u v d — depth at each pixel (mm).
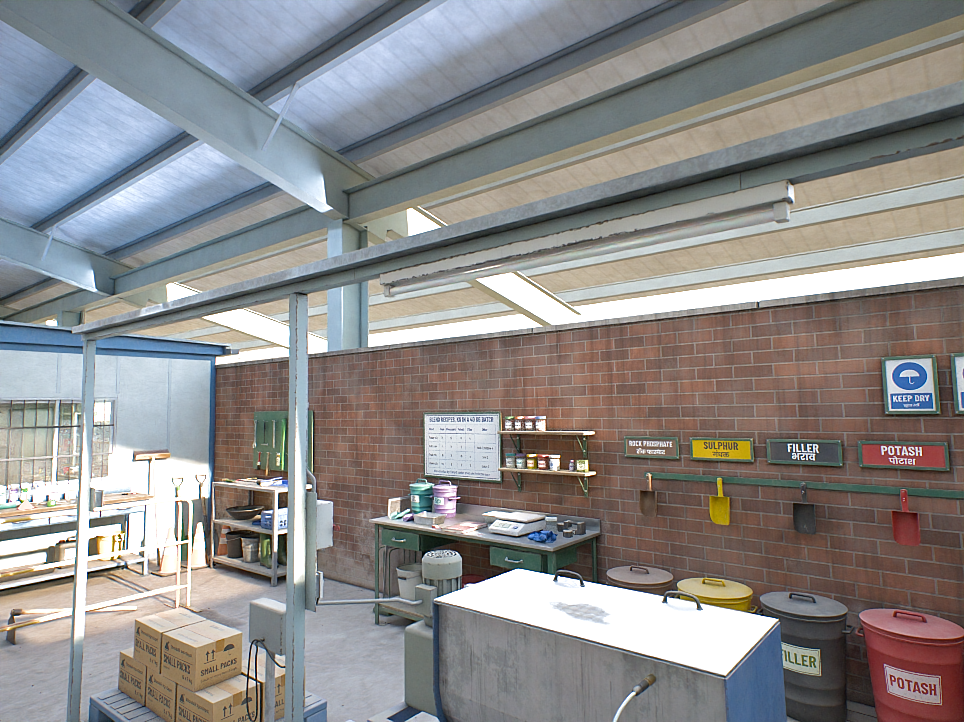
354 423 6412
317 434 6808
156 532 7342
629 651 1710
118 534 7007
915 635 2960
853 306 3593
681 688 1635
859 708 3422
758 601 3839
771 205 1292
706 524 4060
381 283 2028
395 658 4426
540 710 1907
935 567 3302
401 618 5265
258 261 11859
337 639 4815
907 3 4061
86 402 3677
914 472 3375
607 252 1524
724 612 2008
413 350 5905
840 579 3569
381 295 12688
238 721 3135
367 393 6304
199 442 8088
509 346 5169
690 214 1373
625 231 1472
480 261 1758
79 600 3593
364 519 6234
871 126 1123
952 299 3311
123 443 7386
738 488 3944
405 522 5037
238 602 5810
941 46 4926
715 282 10036
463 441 5423
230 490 7915
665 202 1415
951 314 3310
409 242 1883
